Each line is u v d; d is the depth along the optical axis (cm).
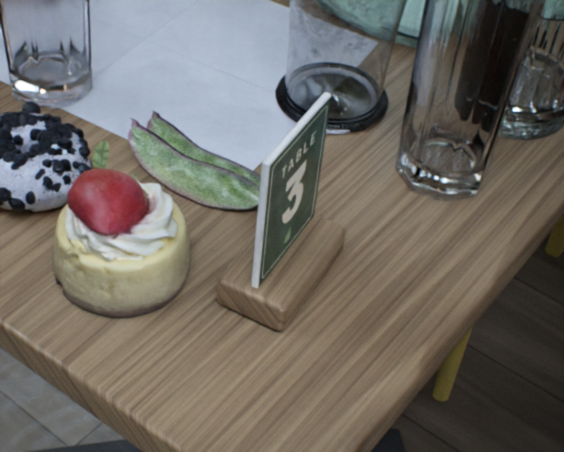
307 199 55.3
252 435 49.5
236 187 61.2
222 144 65.8
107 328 54.1
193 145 64.3
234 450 48.9
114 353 52.9
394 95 70.6
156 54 73.0
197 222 60.4
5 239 58.7
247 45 74.3
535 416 142.7
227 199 61.1
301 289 54.1
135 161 64.3
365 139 66.9
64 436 137.2
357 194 62.8
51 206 59.5
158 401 50.8
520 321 155.7
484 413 142.8
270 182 48.4
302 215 55.6
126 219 52.3
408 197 62.8
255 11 77.8
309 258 55.5
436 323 55.3
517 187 63.9
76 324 54.2
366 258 58.8
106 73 71.1
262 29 76.0
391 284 57.3
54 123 61.8
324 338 54.2
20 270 57.0
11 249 58.1
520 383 146.9
